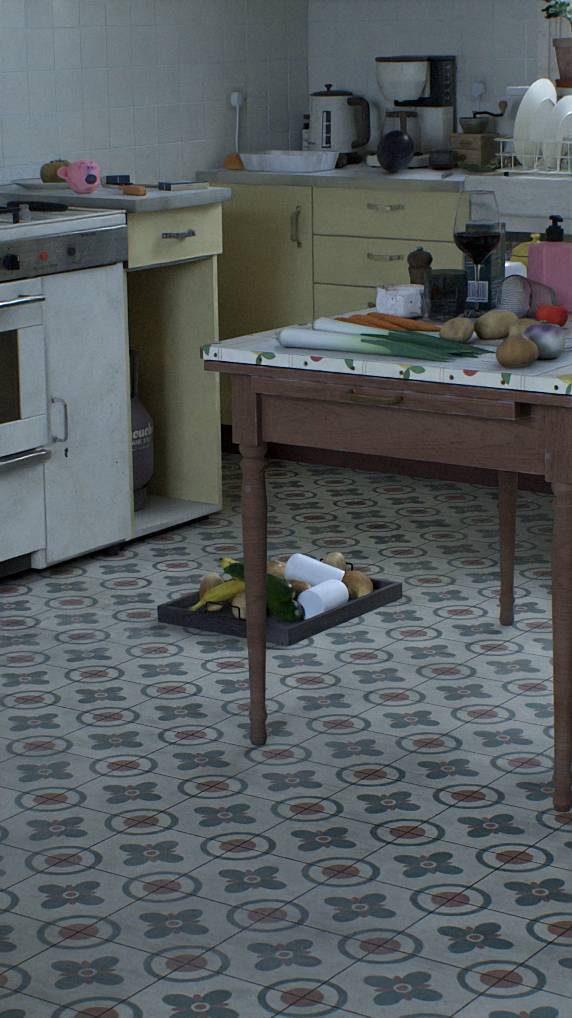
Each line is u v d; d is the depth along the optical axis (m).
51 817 3.677
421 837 3.564
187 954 3.137
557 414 3.507
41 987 3.040
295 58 6.786
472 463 3.635
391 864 3.454
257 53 6.619
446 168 6.313
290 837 3.572
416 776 3.846
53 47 5.859
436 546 5.478
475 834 3.574
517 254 4.538
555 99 6.026
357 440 3.760
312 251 6.275
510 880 3.385
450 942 3.165
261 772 3.877
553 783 3.802
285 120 6.780
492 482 6.146
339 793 3.768
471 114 6.550
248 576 3.943
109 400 5.303
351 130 6.596
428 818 3.647
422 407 3.589
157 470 5.861
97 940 3.189
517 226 5.897
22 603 5.007
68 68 5.917
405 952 3.133
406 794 3.759
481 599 4.983
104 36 6.025
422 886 3.366
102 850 3.529
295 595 4.848
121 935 3.205
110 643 4.680
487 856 3.481
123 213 5.247
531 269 4.160
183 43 6.317
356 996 2.997
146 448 5.660
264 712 4.007
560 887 3.355
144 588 5.121
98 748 4.016
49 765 3.930
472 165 6.166
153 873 3.432
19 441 5.022
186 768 3.903
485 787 3.787
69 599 5.035
